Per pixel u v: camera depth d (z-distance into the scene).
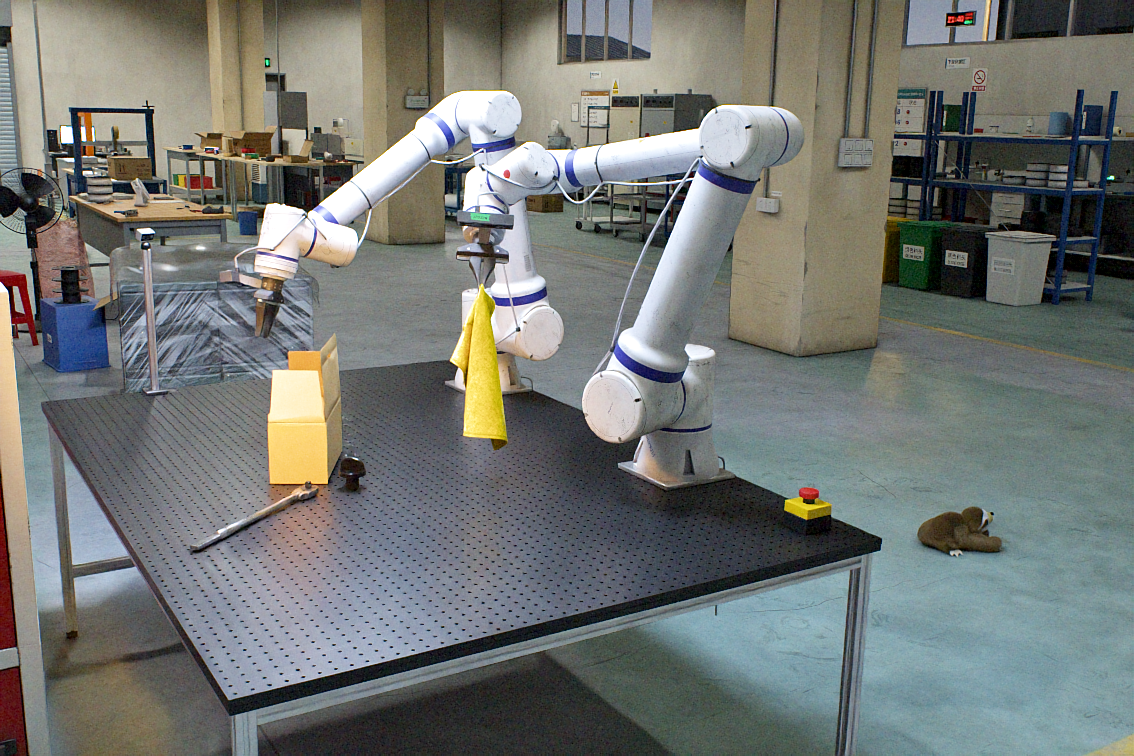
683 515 2.372
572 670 3.178
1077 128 9.429
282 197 15.586
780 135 2.186
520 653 1.863
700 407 2.549
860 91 7.203
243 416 3.063
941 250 10.439
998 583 3.837
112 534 4.116
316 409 2.491
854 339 7.629
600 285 10.341
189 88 19.958
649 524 2.316
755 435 5.564
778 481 4.867
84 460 2.658
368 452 2.764
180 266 4.951
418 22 12.722
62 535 3.237
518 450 2.805
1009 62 12.887
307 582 1.999
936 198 13.961
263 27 20.403
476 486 2.529
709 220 2.209
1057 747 2.836
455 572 2.055
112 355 7.052
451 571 2.059
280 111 15.834
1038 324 8.789
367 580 2.012
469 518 2.329
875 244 7.550
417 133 3.042
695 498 2.479
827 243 7.321
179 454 2.718
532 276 3.148
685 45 17.854
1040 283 9.708
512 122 2.990
